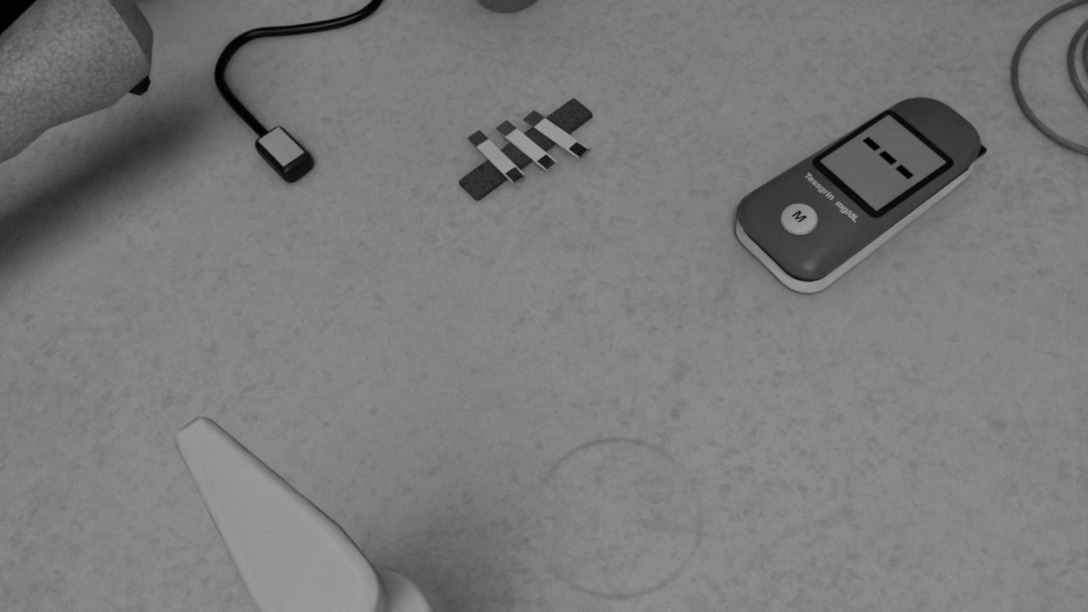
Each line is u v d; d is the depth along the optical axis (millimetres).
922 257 441
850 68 491
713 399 418
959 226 447
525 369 431
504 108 496
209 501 251
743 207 441
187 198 485
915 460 400
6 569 408
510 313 444
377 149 490
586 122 488
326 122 500
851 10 508
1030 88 478
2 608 400
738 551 389
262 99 510
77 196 491
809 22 507
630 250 454
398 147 490
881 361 421
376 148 491
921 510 391
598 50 508
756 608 379
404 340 442
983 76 483
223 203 483
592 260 453
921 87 483
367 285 456
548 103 495
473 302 448
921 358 420
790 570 384
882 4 508
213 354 446
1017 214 448
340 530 243
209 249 471
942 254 441
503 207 470
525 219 466
